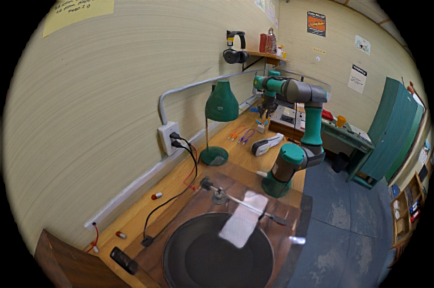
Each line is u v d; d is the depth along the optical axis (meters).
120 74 0.258
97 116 0.248
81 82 0.174
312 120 0.387
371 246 0.445
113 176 0.342
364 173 1.218
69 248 0.112
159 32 0.282
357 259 0.447
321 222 1.005
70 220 0.193
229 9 0.446
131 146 0.377
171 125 0.455
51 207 0.132
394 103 0.465
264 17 0.791
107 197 0.333
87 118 0.224
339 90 1.242
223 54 0.566
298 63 1.423
